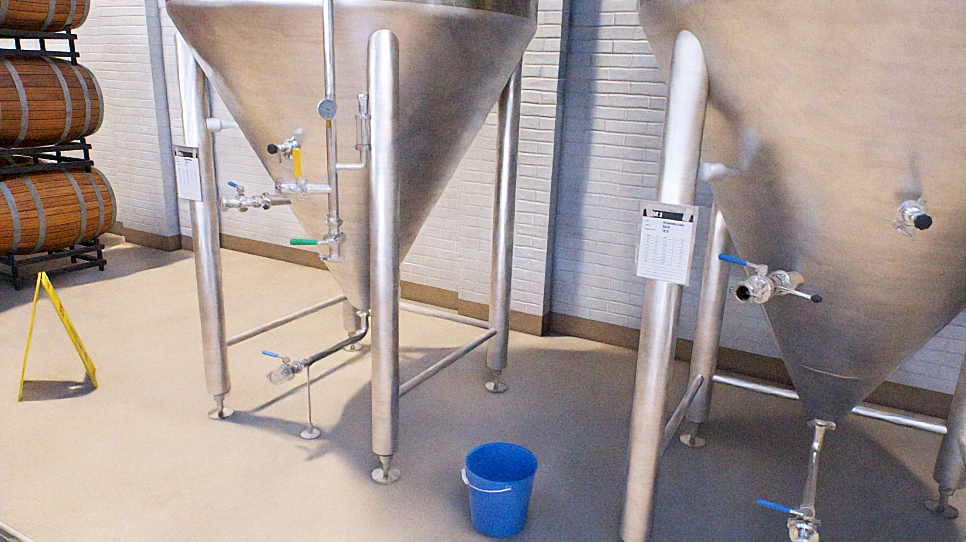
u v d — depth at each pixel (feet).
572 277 14.640
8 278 16.596
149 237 20.855
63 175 17.053
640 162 13.324
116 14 19.151
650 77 12.845
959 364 11.494
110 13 19.265
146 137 19.792
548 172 13.869
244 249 20.715
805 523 6.590
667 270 6.611
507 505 8.145
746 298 6.252
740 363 13.308
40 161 19.109
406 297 17.016
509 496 8.096
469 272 15.401
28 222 16.164
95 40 20.528
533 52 13.413
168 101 19.586
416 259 16.578
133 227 21.129
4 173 15.754
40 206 16.317
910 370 11.879
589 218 14.125
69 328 11.527
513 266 14.801
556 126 13.646
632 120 13.204
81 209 17.184
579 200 14.138
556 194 14.271
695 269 13.299
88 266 17.920
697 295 13.402
